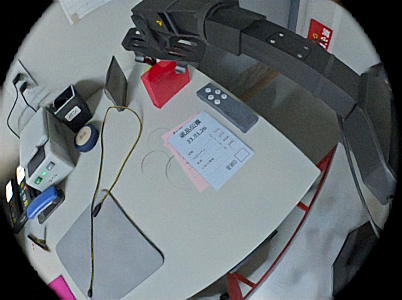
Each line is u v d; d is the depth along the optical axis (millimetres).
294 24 1006
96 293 251
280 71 120
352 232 257
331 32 867
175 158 380
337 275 220
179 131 404
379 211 259
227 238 298
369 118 70
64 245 306
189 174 359
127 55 512
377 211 261
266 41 110
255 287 278
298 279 250
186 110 431
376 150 66
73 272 273
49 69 346
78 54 390
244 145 370
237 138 379
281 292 245
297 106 1244
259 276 792
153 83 367
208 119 408
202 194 341
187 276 272
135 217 334
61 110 376
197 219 321
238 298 304
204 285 261
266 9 806
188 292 256
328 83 93
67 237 315
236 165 354
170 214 330
